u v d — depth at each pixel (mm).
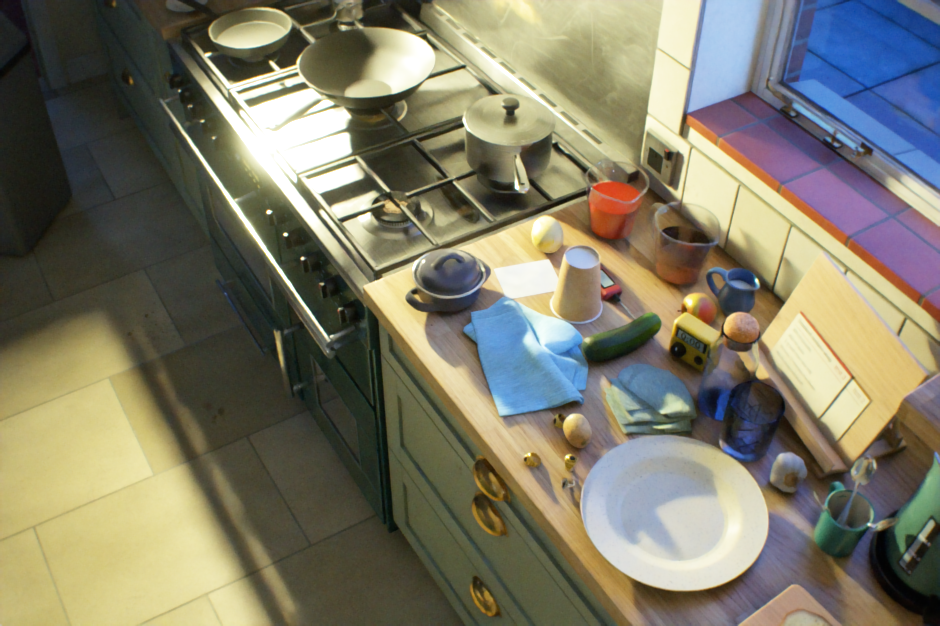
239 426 2706
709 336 1589
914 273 1497
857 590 1340
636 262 1826
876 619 1307
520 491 1481
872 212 1603
